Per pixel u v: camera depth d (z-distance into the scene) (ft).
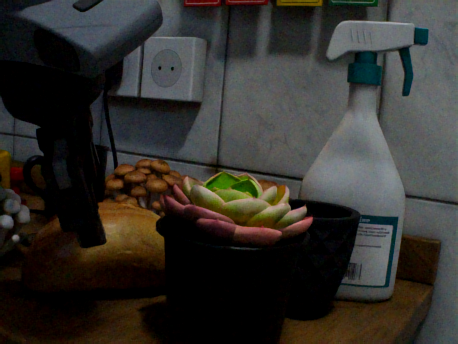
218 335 1.246
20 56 1.043
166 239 1.302
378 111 2.102
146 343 1.347
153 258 1.601
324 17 2.182
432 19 1.968
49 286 1.530
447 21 1.940
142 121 2.673
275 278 1.252
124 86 2.580
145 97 2.524
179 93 2.426
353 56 2.134
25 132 3.114
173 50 2.429
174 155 2.590
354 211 1.624
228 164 2.448
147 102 2.651
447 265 1.999
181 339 1.293
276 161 2.331
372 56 1.726
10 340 1.296
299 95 2.260
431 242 1.969
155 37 2.477
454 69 1.942
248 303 1.235
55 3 1.008
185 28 2.517
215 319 1.239
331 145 1.766
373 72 1.715
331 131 2.202
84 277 1.535
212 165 2.493
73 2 1.017
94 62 0.972
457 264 1.979
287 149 2.303
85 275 1.532
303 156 2.269
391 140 2.082
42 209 2.698
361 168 1.729
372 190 1.715
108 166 2.801
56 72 1.131
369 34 1.712
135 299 1.639
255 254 1.205
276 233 1.213
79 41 0.961
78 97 1.198
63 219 1.249
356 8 2.113
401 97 2.051
